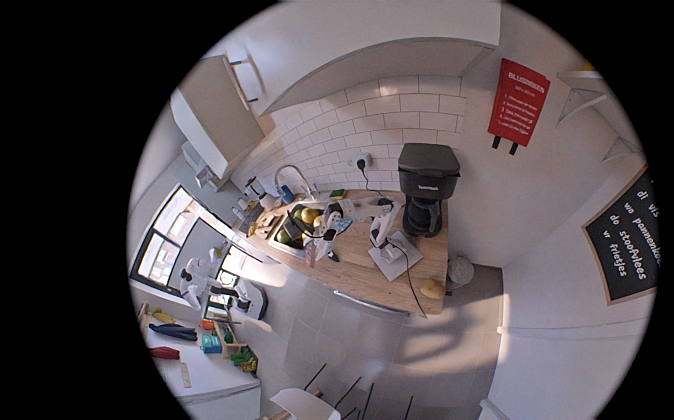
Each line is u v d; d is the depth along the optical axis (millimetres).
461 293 1191
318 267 515
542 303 483
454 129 337
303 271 511
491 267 1227
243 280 1099
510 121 197
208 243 788
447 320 1072
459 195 627
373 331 1094
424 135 399
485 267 1266
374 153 528
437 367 827
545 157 228
